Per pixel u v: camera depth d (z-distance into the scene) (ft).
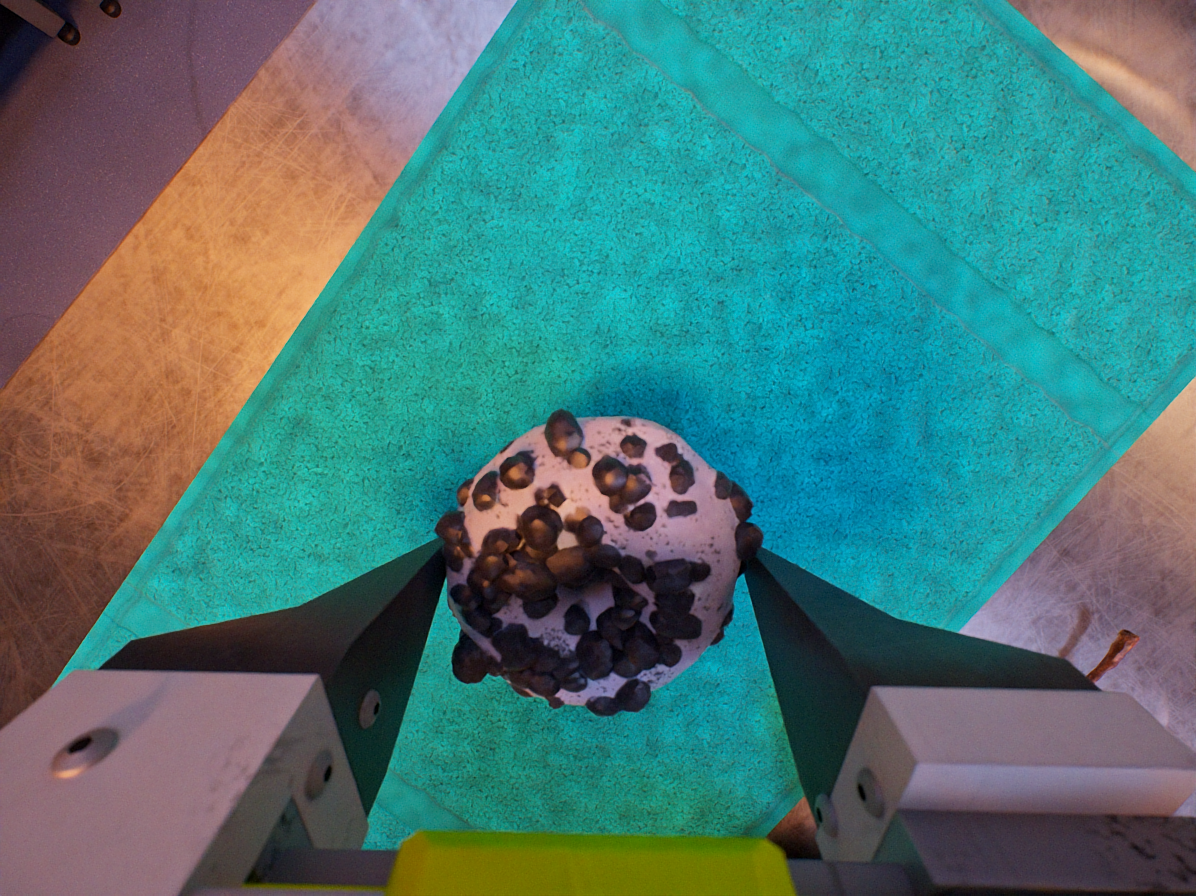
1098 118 0.510
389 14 0.524
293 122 0.539
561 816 0.616
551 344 0.548
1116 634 0.589
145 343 0.570
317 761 0.226
